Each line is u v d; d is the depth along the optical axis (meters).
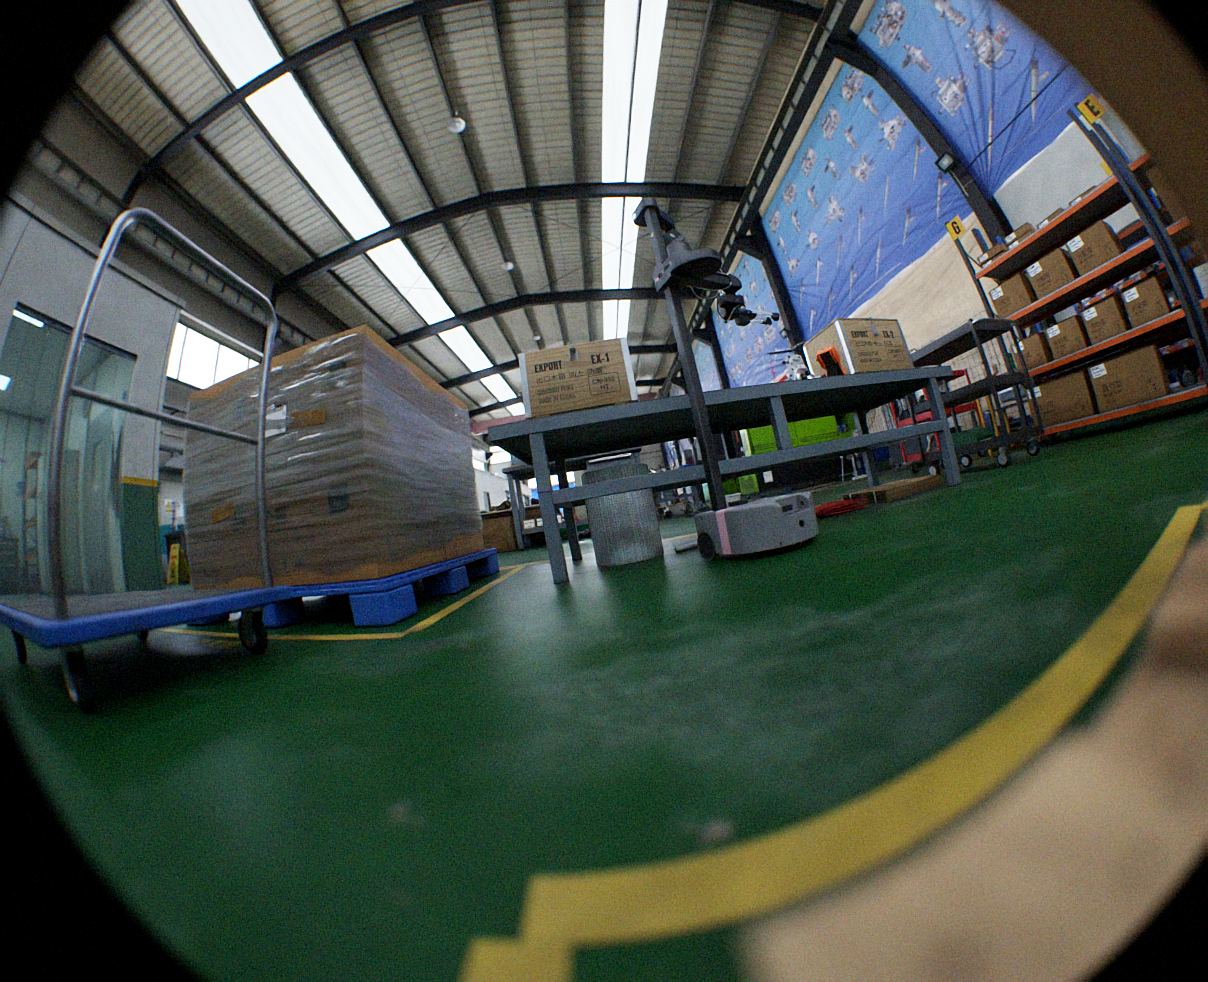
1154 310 0.848
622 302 16.883
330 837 0.137
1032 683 0.181
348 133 5.322
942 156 3.200
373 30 3.054
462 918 0.099
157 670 0.324
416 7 3.002
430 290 12.603
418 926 0.086
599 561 1.574
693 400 1.235
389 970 0.050
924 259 4.751
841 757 0.208
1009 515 0.681
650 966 0.076
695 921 0.101
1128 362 1.115
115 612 0.210
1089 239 1.124
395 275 10.981
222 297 5.649
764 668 0.395
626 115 7.190
